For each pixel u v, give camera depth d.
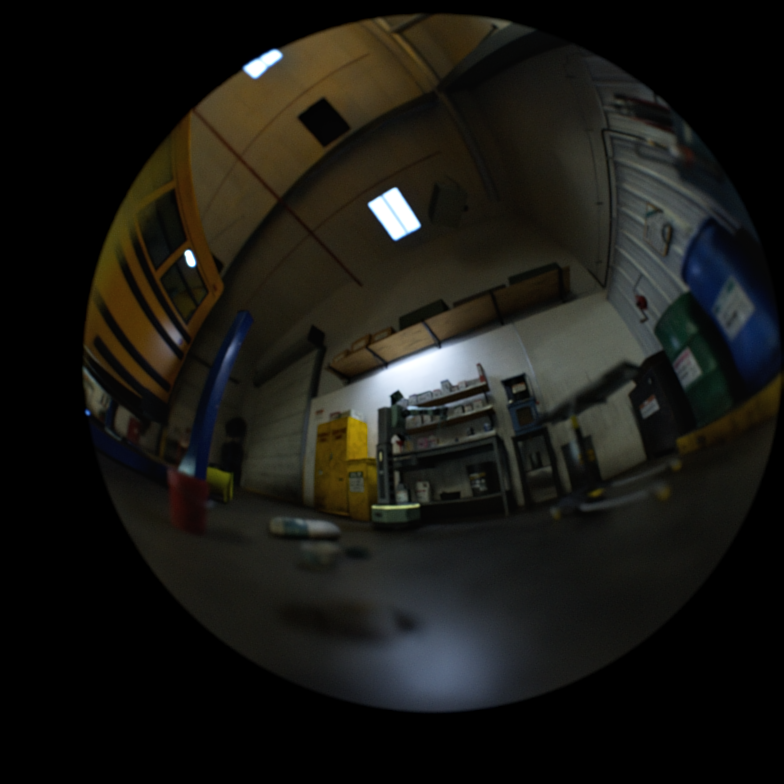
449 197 3.297
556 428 2.343
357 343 4.294
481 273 4.515
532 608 0.233
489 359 3.258
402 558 0.799
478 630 0.196
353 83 1.702
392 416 2.396
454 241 5.695
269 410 5.875
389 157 3.890
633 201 1.104
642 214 1.090
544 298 3.300
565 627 0.120
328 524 1.152
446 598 0.373
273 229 5.112
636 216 1.189
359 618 0.244
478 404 2.706
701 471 0.340
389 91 2.125
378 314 5.519
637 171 0.772
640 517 0.431
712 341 0.543
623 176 0.997
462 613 0.280
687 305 0.731
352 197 4.822
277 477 4.191
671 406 1.050
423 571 0.615
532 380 2.788
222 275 5.457
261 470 4.696
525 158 2.866
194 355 5.178
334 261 6.767
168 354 1.082
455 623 0.237
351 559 0.731
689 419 0.885
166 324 1.015
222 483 1.362
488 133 3.229
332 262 6.781
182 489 0.374
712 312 0.440
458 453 2.717
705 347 0.596
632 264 1.691
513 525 1.216
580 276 3.275
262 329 8.246
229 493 1.383
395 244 6.407
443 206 3.452
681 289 0.996
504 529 1.164
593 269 2.983
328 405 4.518
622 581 0.166
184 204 0.728
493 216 5.501
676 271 0.993
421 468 2.672
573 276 3.351
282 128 2.290
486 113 2.544
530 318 3.245
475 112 2.712
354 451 3.162
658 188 0.671
